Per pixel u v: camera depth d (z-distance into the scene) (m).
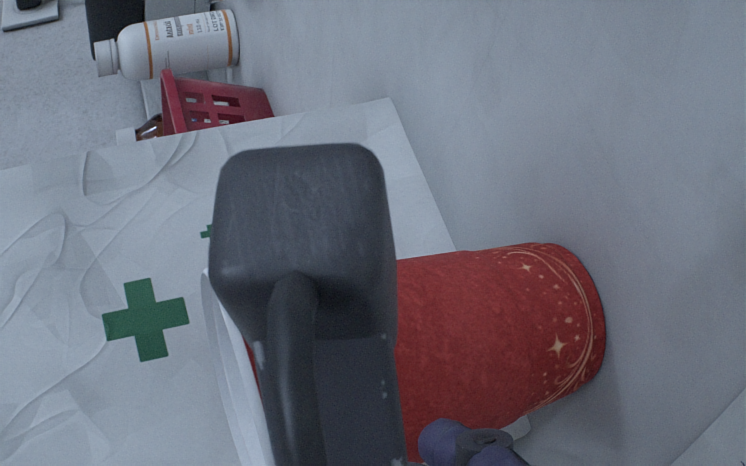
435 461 0.156
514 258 0.220
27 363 0.251
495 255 0.222
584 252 0.223
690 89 0.164
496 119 0.257
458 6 0.264
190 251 0.288
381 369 0.062
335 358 0.062
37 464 0.233
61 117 0.801
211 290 0.223
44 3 0.895
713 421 0.177
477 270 0.212
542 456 0.271
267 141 0.319
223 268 0.054
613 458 0.225
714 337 0.173
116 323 0.267
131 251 0.282
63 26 0.890
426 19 0.290
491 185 0.270
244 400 0.241
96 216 0.287
